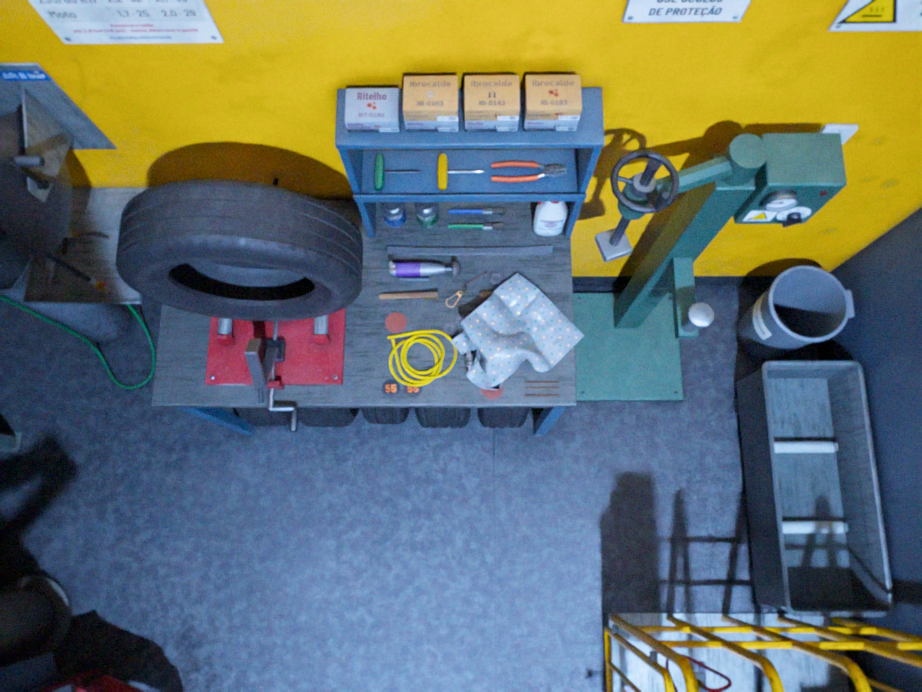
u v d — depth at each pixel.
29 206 1.712
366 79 1.648
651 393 2.911
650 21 1.450
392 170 1.934
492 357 2.011
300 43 1.526
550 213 2.048
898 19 1.442
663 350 2.953
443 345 2.116
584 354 2.954
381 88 1.626
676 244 2.087
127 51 1.553
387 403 2.077
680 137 1.890
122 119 1.813
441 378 2.092
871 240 2.565
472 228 2.194
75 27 1.472
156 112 1.782
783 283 2.754
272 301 1.980
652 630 2.436
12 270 2.288
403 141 1.643
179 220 1.541
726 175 1.694
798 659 2.687
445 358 2.106
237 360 2.094
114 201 2.165
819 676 2.672
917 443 2.318
